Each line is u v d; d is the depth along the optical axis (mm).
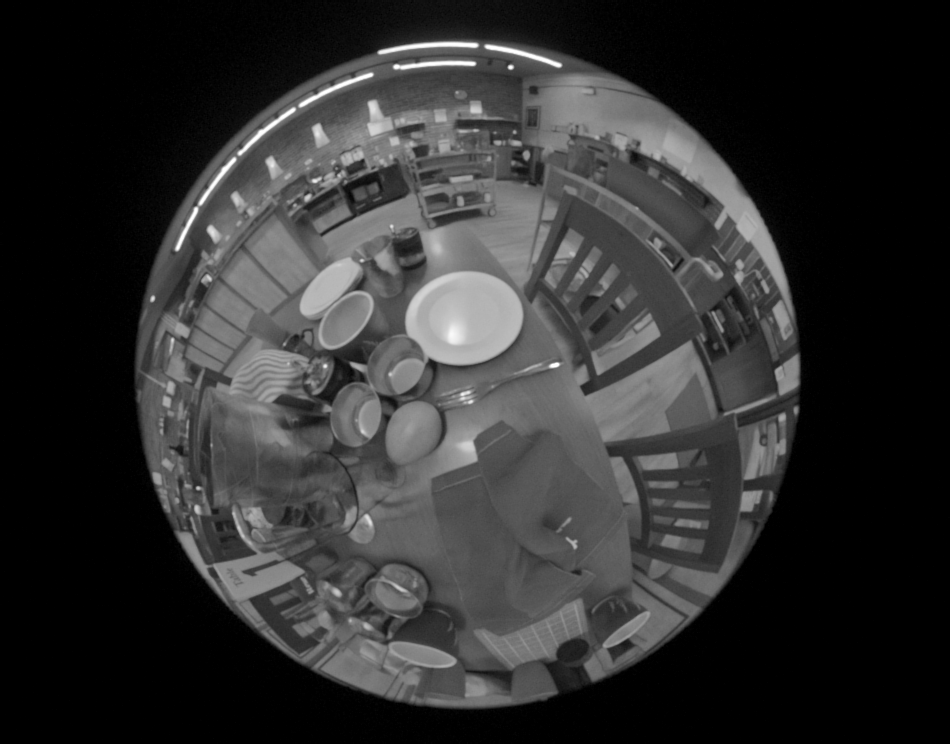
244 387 108
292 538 65
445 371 240
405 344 225
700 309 740
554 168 424
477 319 259
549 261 407
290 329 309
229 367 1383
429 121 1140
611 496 163
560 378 226
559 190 1798
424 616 94
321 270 1444
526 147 1709
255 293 1079
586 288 340
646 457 748
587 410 207
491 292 272
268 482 71
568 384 222
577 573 116
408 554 157
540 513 147
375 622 60
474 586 133
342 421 195
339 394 187
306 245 1123
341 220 2135
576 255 323
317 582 71
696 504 317
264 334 238
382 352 216
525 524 113
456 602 123
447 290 281
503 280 293
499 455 187
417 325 252
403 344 225
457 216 1760
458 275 282
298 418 132
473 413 219
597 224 228
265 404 103
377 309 187
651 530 195
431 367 223
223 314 853
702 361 883
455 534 162
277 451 89
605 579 107
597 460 184
